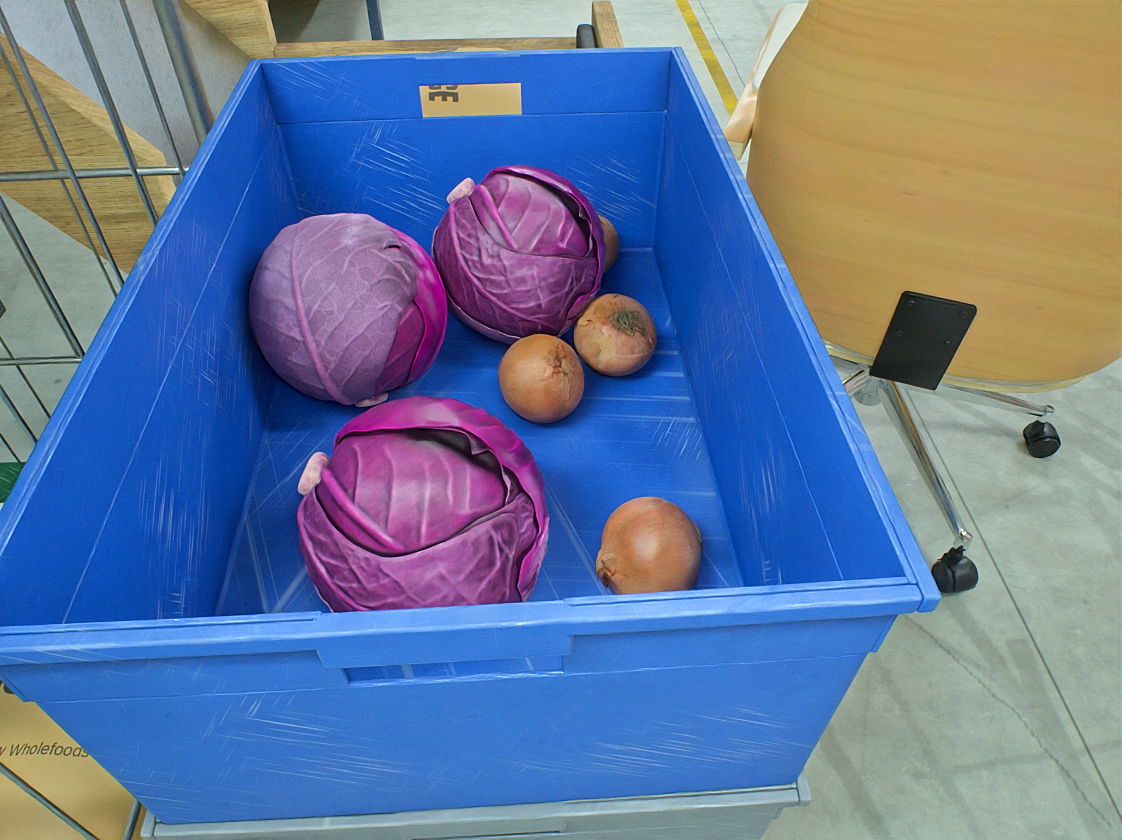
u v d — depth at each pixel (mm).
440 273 697
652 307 804
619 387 719
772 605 311
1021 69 670
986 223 804
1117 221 752
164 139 1086
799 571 450
